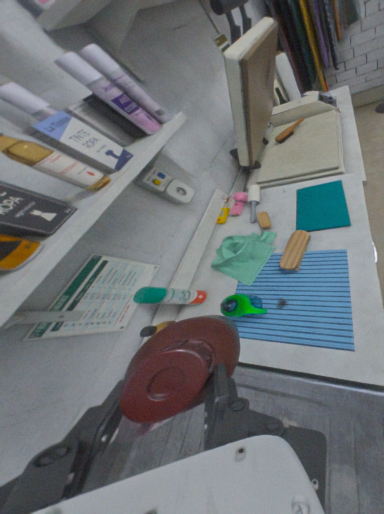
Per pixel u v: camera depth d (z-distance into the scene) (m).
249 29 0.572
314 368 0.379
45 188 0.372
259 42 0.496
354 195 0.610
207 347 0.133
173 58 0.705
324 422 0.334
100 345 0.413
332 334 0.403
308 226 0.585
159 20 0.671
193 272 0.635
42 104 0.330
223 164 0.885
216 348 0.143
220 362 0.140
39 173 0.368
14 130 0.348
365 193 1.708
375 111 2.455
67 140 0.304
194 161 0.727
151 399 0.095
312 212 0.616
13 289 0.227
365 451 0.300
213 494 0.054
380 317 0.393
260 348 0.434
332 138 0.825
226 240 0.669
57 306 0.362
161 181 0.556
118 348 0.441
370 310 0.406
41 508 0.053
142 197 0.535
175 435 0.395
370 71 2.269
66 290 0.376
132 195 0.512
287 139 0.955
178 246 0.616
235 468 0.061
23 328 0.327
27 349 0.327
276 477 0.060
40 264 0.248
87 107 0.403
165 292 0.456
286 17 1.562
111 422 0.088
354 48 2.071
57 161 0.282
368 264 0.465
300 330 0.428
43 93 0.387
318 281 0.481
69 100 0.422
